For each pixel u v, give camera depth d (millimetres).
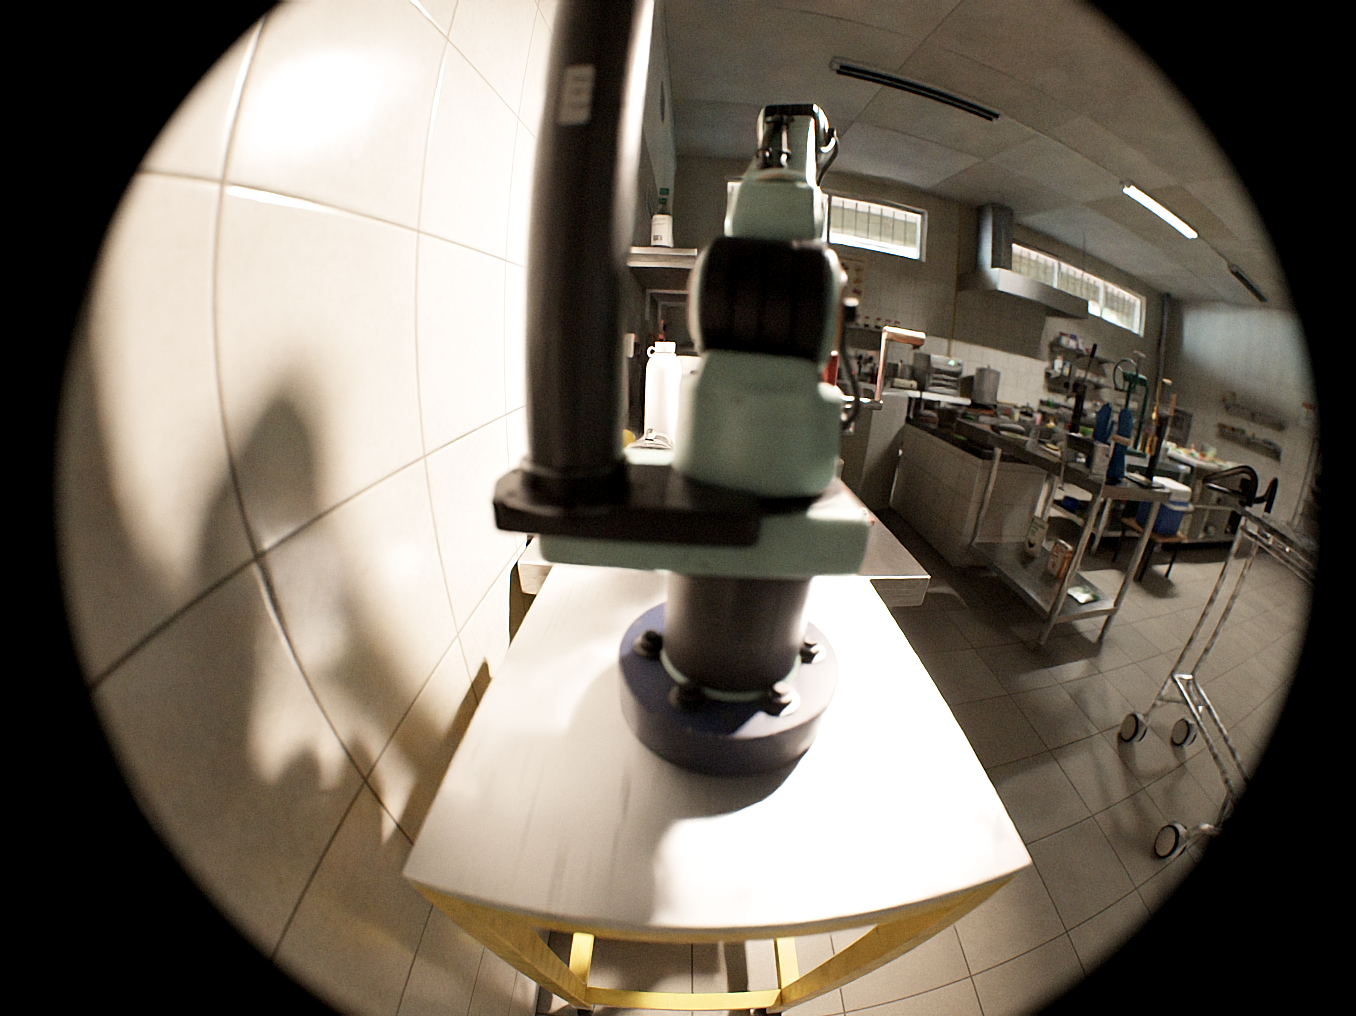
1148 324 3950
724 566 228
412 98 220
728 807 234
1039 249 3815
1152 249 2669
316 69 122
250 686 151
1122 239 2841
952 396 3912
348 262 218
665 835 213
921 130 2391
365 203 217
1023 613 1778
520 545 627
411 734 312
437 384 368
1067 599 1527
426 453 360
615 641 391
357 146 187
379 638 285
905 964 500
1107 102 1142
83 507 62
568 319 182
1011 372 4325
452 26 219
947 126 2213
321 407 220
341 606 243
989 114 1784
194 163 80
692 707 263
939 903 169
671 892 176
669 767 263
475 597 472
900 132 2515
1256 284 1799
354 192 202
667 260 1247
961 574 2160
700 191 3776
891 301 4119
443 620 394
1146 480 1274
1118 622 1605
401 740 295
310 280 188
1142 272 3407
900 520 2885
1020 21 910
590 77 141
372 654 274
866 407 850
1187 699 744
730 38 1687
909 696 325
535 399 197
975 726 1167
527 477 209
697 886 181
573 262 173
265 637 169
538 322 184
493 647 520
